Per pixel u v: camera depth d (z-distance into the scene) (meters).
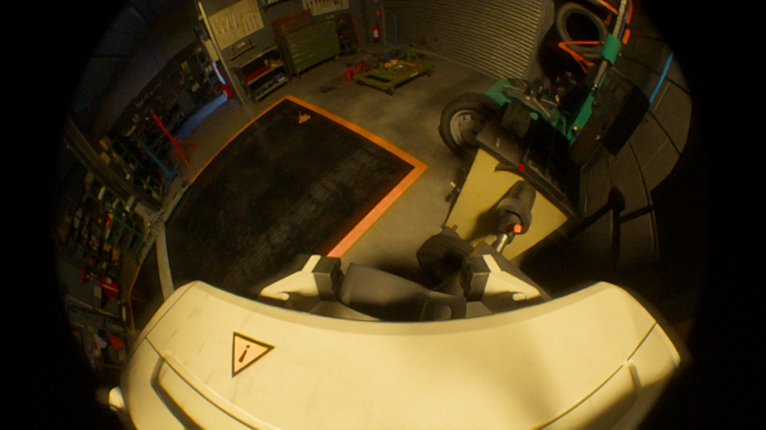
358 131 1.920
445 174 1.612
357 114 2.066
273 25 1.824
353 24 3.000
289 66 2.560
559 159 0.617
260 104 2.561
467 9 1.734
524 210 0.559
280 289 0.071
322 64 3.073
